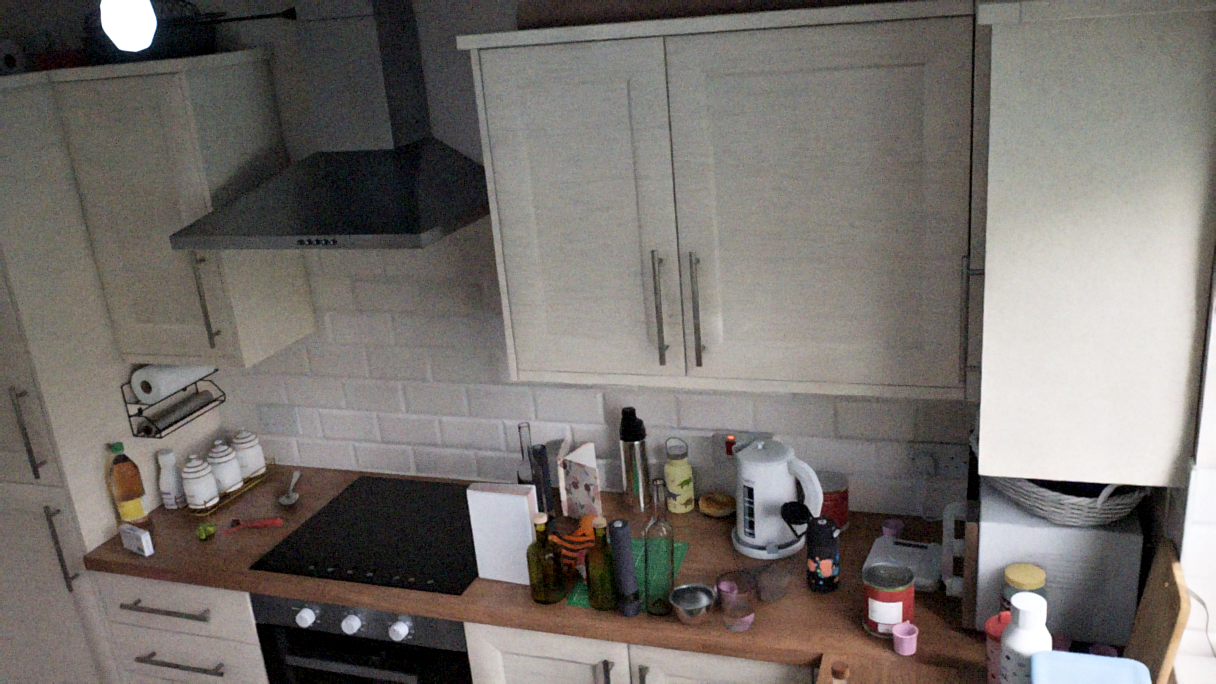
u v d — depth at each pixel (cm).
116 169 260.7
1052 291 165.1
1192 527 166.8
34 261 254.7
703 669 220.7
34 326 255.4
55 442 262.7
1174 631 160.0
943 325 205.8
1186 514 166.1
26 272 252.7
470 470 295.4
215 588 261.4
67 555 276.1
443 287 278.0
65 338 264.3
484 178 256.0
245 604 259.8
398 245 219.4
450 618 236.3
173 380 284.8
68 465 266.3
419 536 265.8
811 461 260.2
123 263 270.3
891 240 204.1
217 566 260.7
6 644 299.7
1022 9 151.3
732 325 221.0
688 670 222.1
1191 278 157.8
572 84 214.5
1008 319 168.8
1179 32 147.4
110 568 269.1
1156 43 148.8
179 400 303.3
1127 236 158.8
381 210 227.1
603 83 212.3
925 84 192.3
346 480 302.6
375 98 244.3
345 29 240.8
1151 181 155.1
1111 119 154.1
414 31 254.3
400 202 227.9
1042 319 167.1
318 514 282.2
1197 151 151.8
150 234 264.1
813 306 213.8
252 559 262.6
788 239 210.8
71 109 258.2
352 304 289.5
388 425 299.6
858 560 238.5
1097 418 169.5
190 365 274.3
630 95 210.8
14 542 282.6
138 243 266.4
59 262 261.8
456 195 240.6
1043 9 150.4
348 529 272.6
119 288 272.8
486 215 245.2
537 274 231.3
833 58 195.6
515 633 234.2
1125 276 160.8
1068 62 153.4
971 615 206.6
